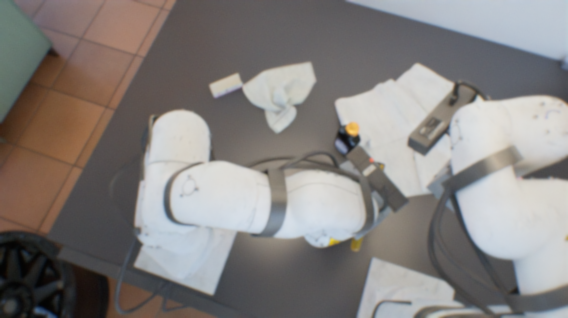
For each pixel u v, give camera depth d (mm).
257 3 1152
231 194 406
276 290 868
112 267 883
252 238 908
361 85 1057
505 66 1086
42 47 1813
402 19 1139
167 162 468
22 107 1842
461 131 402
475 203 374
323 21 1132
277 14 1139
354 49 1099
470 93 504
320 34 1115
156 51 1087
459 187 396
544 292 335
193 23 1123
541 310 339
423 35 1119
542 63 1092
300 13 1141
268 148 988
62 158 1754
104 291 1538
